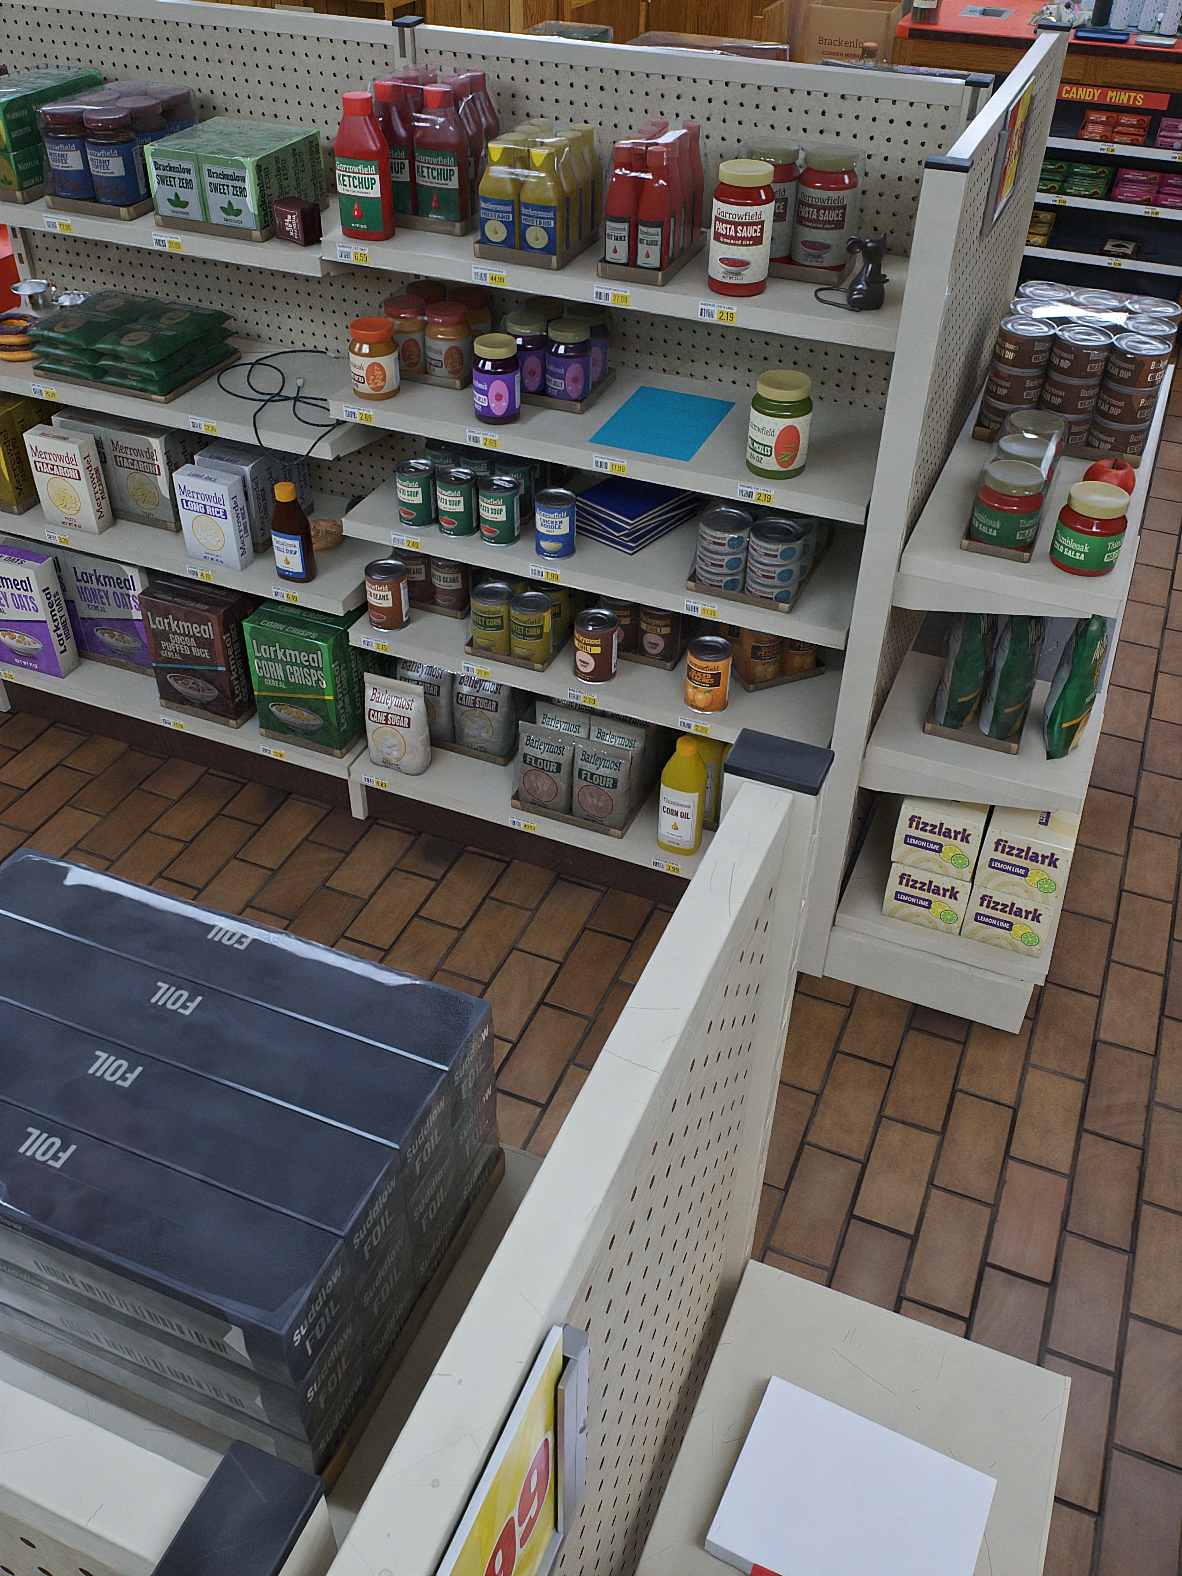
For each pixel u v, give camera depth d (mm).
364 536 2393
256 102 2361
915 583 1937
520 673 2411
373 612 2491
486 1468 444
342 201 2077
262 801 2812
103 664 2926
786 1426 876
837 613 2165
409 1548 420
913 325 1704
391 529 2359
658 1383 823
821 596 2204
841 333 1879
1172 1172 2142
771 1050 833
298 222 2139
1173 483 3965
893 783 2159
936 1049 2327
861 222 2084
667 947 619
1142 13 4399
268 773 2821
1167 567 3591
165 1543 421
